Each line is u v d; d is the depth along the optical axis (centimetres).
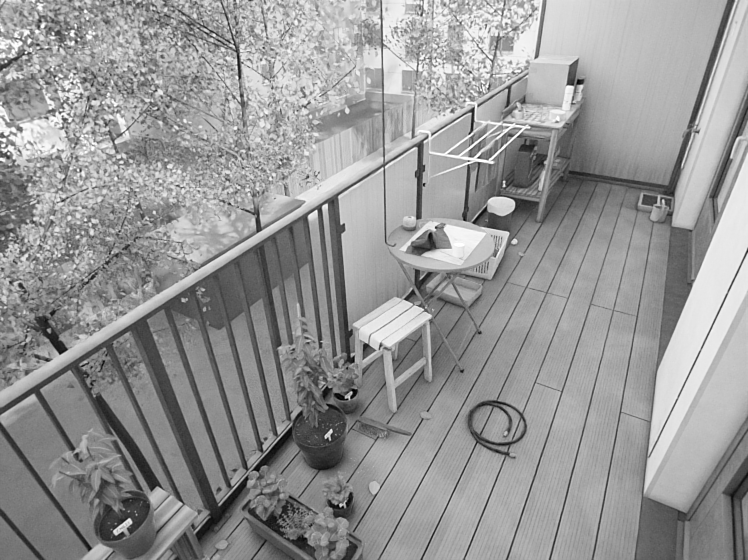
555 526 188.1
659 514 190.5
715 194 358.3
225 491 194.9
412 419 236.4
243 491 205.5
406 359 273.5
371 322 232.3
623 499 196.6
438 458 216.8
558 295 322.3
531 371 262.1
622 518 189.8
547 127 371.2
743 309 141.4
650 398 242.7
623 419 231.9
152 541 134.8
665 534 183.5
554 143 376.4
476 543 183.6
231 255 161.1
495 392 249.9
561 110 408.8
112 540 125.8
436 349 279.9
